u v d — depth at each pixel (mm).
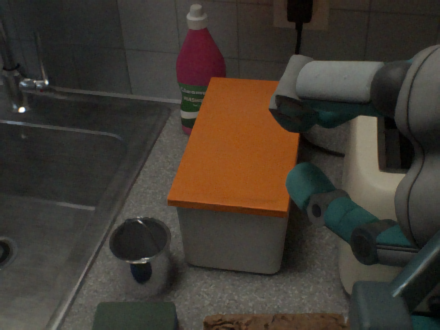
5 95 1176
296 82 298
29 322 783
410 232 250
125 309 754
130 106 1128
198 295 804
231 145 825
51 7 1071
